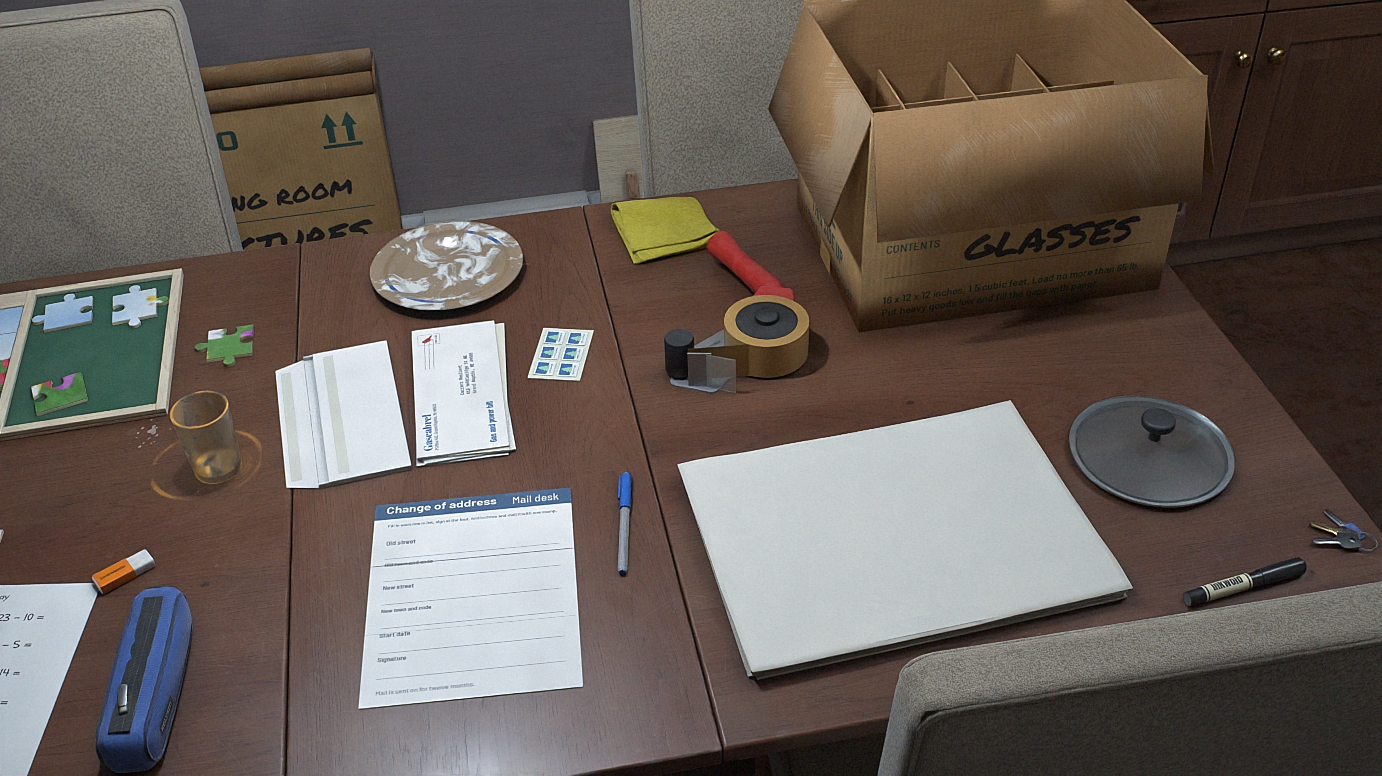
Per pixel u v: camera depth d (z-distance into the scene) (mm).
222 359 1727
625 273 1849
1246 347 2898
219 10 2778
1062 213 1624
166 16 1830
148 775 1258
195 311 1809
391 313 1795
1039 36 1865
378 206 2969
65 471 1577
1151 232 1728
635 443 1592
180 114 1896
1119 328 1732
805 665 1332
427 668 1347
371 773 1257
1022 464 1521
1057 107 1574
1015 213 1613
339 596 1423
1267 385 2802
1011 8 1829
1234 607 984
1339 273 3094
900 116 1545
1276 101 2864
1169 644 958
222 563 1461
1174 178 1633
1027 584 1387
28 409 1655
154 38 1836
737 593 1389
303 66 2840
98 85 1851
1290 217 3068
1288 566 1397
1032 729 952
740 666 1341
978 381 1660
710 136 2083
